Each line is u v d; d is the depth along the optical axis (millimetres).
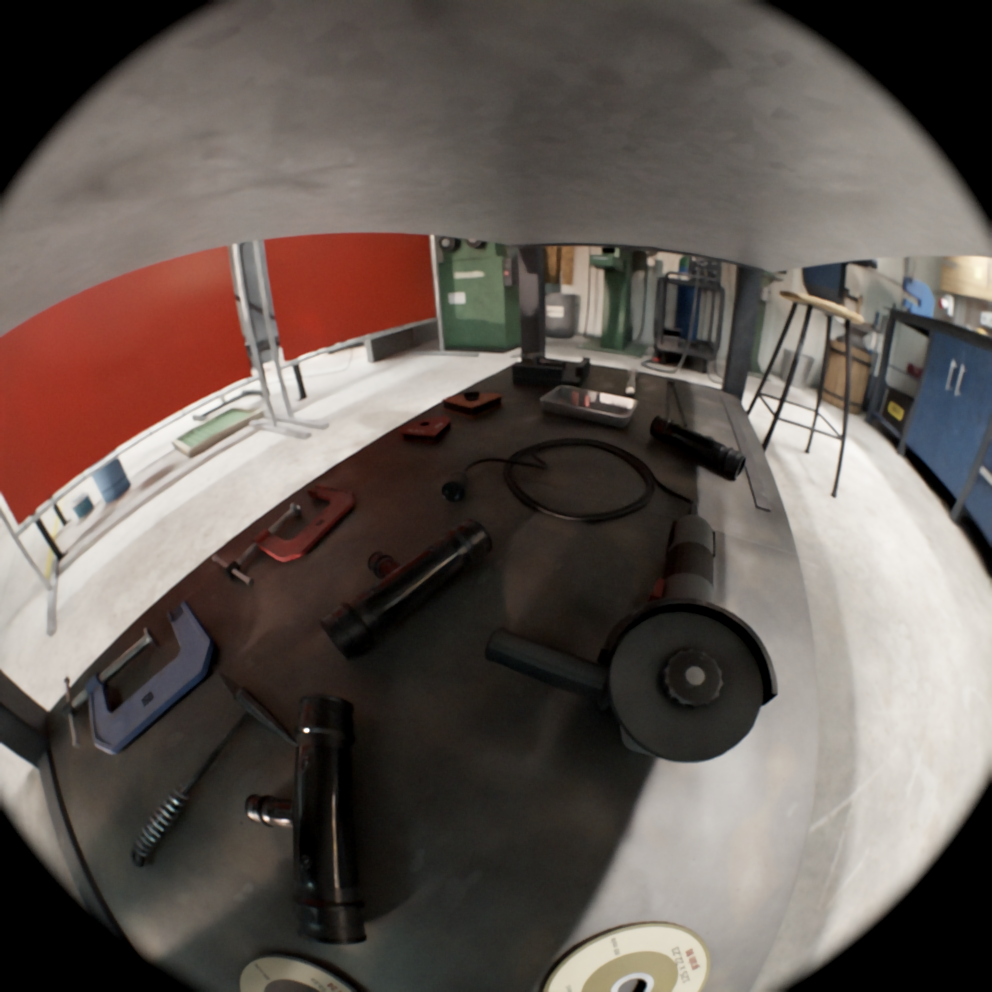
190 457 1307
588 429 735
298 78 53
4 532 865
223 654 306
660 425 652
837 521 702
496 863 158
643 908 106
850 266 1274
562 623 348
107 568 674
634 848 154
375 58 55
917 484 811
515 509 514
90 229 69
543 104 109
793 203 151
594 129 136
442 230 568
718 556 402
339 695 283
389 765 228
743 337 864
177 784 164
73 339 474
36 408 409
